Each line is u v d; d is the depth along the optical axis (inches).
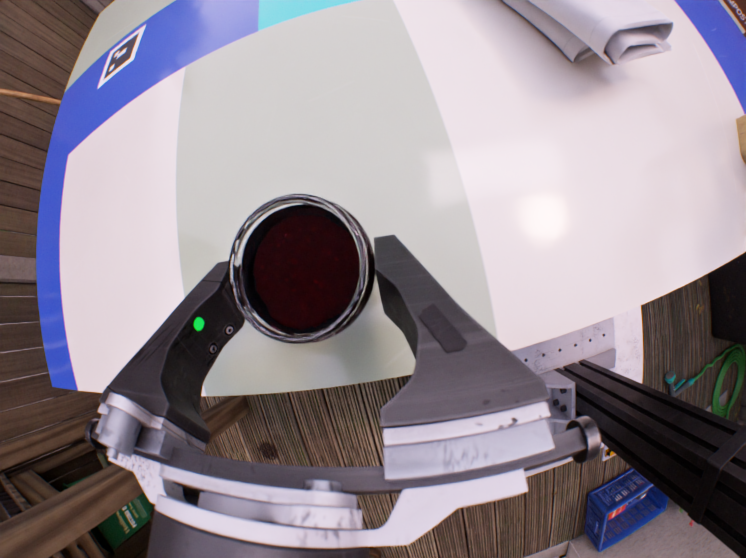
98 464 25.61
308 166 7.01
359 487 2.23
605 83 6.25
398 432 2.36
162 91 7.89
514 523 30.85
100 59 9.03
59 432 19.64
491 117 6.60
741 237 5.24
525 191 6.43
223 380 6.97
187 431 2.94
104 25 9.62
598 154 6.23
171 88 7.83
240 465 2.46
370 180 6.83
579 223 6.24
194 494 36.46
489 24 6.74
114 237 7.72
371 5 7.17
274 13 7.56
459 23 6.83
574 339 14.65
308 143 7.05
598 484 29.60
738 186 5.29
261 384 6.85
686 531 14.07
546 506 30.60
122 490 12.64
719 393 26.12
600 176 6.21
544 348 14.84
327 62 7.16
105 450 25.38
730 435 3.11
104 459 24.81
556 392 13.84
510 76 6.60
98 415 27.95
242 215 7.13
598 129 6.25
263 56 7.43
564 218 6.29
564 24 4.85
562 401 13.07
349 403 34.66
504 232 6.44
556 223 6.31
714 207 5.54
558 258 6.26
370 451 34.03
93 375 7.66
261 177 7.14
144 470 2.28
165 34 8.26
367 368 6.61
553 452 2.10
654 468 5.60
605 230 6.14
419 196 6.69
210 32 7.86
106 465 24.73
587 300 6.12
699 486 3.02
